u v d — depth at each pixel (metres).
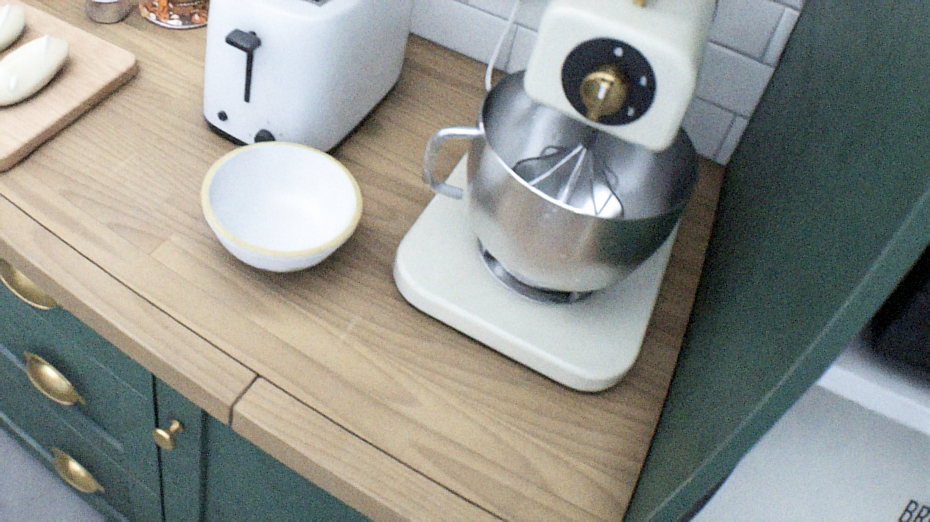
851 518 0.404
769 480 0.444
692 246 0.739
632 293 0.650
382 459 0.555
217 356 0.636
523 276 0.612
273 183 0.780
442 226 0.726
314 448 0.564
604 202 0.671
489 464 0.547
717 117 0.828
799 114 0.564
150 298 0.686
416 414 0.589
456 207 0.747
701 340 0.571
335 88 0.794
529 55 0.966
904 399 0.290
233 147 0.866
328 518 0.695
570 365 0.588
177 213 0.778
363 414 0.590
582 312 0.634
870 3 0.450
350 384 0.615
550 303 0.642
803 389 0.330
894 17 0.383
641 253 0.556
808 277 0.373
